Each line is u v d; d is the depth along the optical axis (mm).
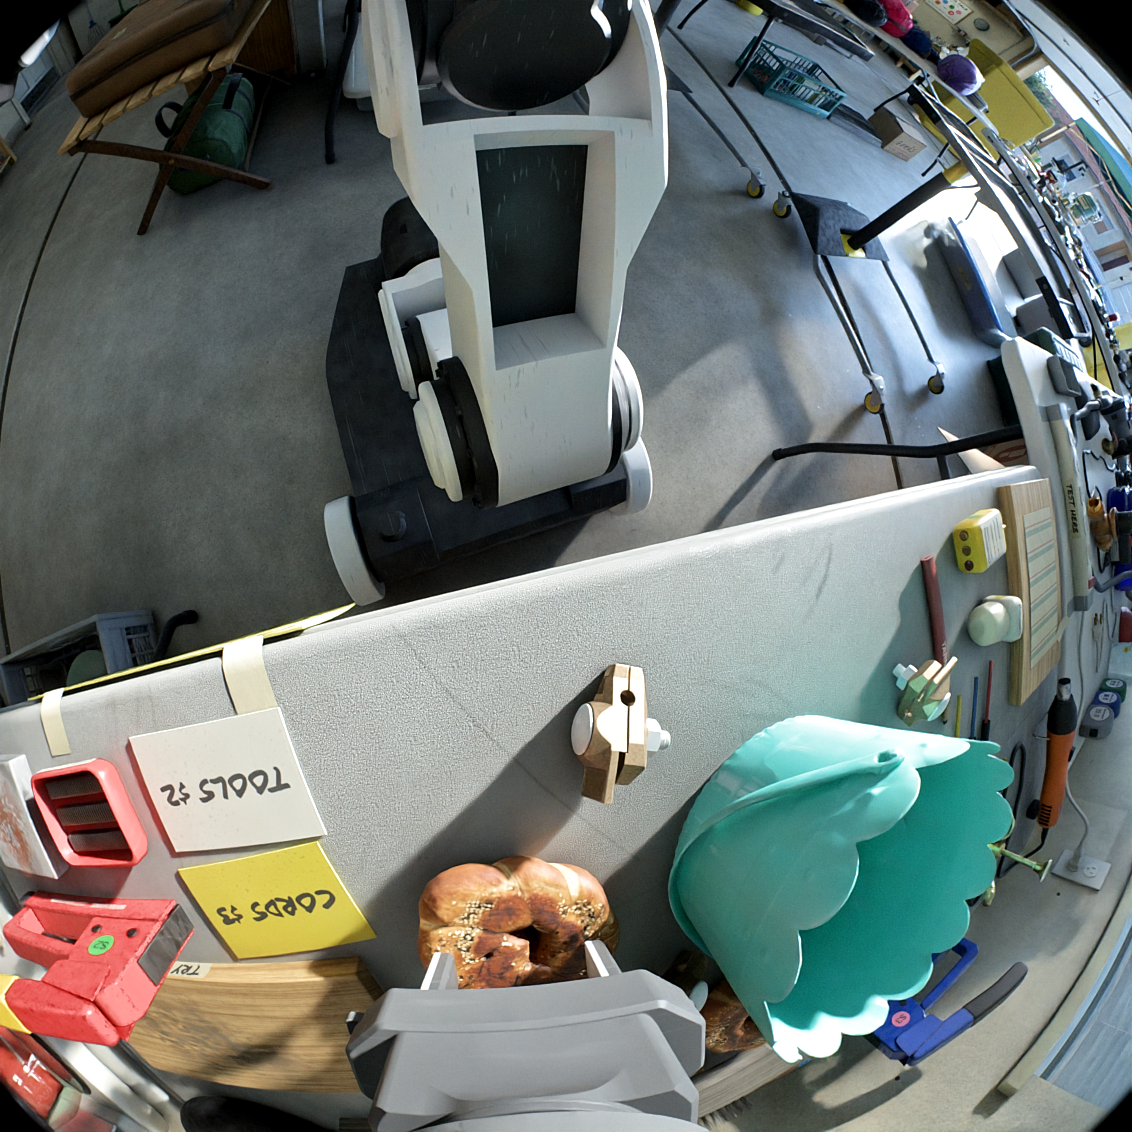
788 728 241
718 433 1083
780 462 1130
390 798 203
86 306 646
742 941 155
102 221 615
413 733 207
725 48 1212
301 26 514
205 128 537
